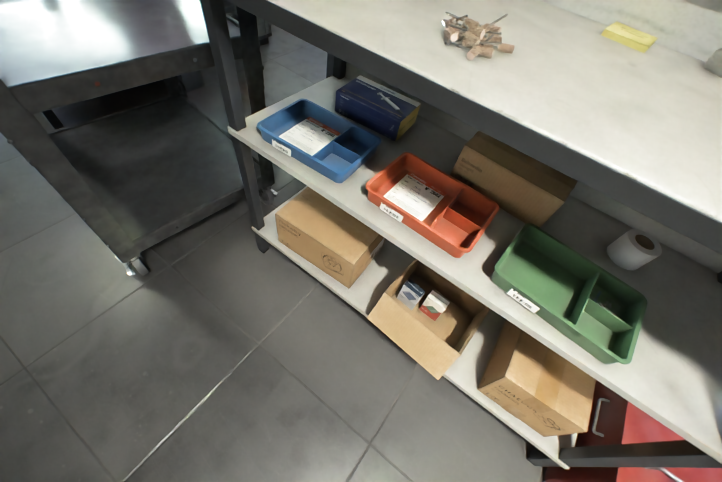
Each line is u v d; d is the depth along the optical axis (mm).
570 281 633
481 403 860
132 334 969
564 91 391
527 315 576
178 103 1357
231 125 759
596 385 937
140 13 792
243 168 861
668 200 298
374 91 847
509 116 339
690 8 520
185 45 733
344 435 893
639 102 404
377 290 1012
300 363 990
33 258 1064
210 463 815
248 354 983
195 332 999
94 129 1191
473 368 908
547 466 867
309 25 417
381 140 823
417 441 910
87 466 777
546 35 504
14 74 582
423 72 367
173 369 929
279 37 2280
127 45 696
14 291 993
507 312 573
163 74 707
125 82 664
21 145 602
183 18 810
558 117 349
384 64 387
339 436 890
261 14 454
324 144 771
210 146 1229
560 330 557
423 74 368
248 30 781
